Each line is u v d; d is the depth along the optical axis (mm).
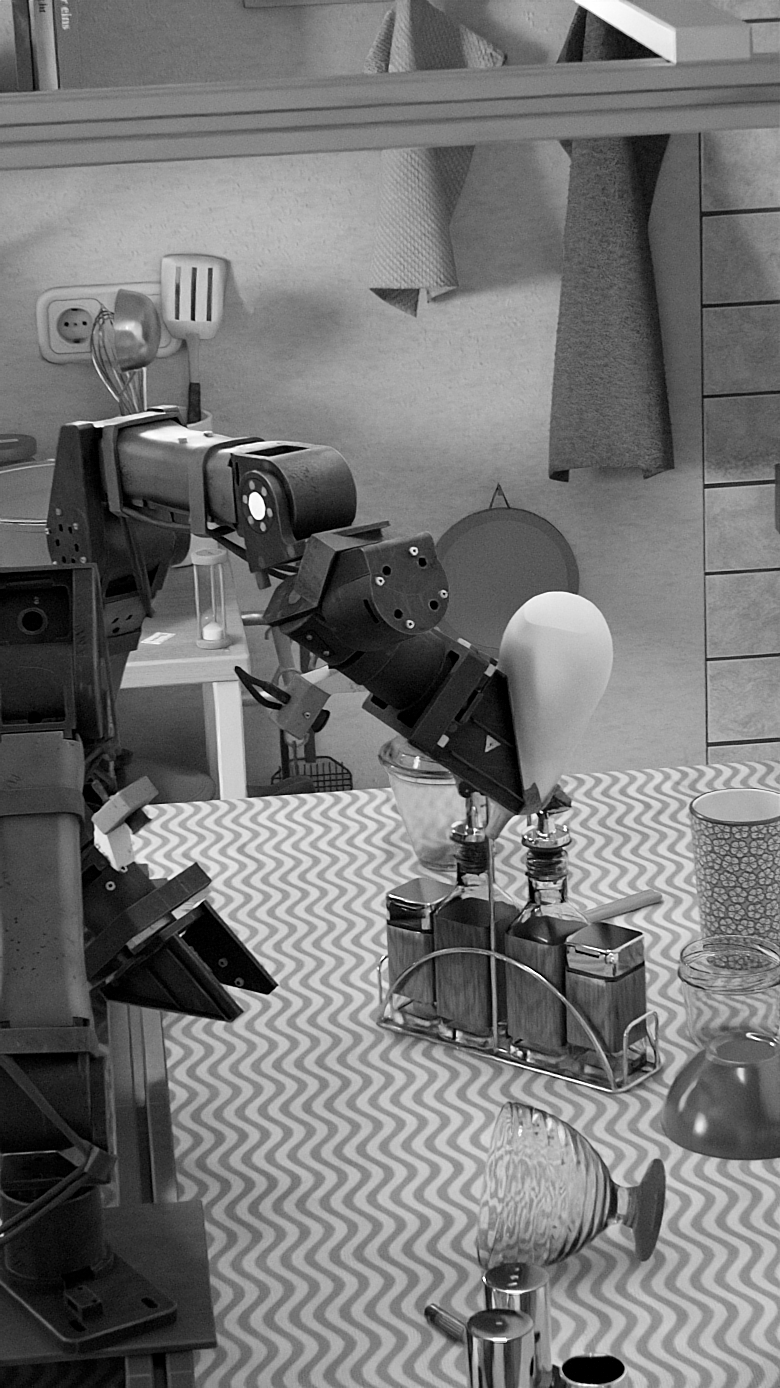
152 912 2272
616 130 1444
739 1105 2242
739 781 2981
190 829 2918
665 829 2869
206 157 1429
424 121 1436
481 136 1439
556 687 2168
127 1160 2186
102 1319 1945
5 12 3372
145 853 2864
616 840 2847
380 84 1427
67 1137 1978
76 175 3429
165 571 2372
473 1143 2283
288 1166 2260
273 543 2128
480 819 2399
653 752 3686
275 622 2157
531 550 3589
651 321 3436
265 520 2130
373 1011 2511
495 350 3530
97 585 2121
